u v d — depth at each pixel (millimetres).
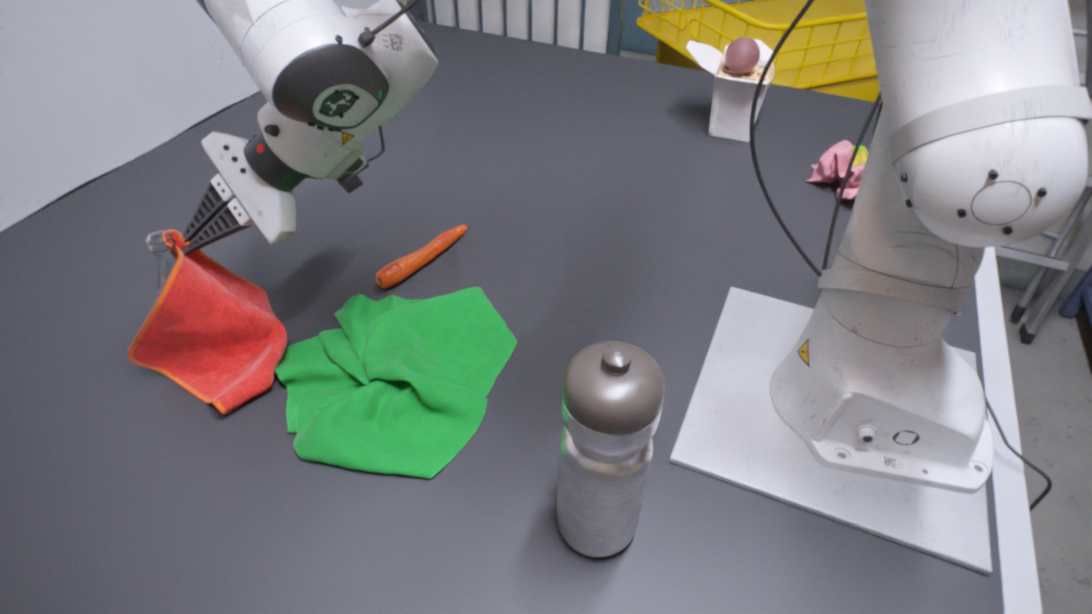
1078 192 393
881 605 551
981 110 389
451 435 673
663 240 940
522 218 975
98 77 996
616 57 1457
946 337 799
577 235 945
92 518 598
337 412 653
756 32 2203
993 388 742
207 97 1195
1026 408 1685
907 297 529
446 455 656
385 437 668
